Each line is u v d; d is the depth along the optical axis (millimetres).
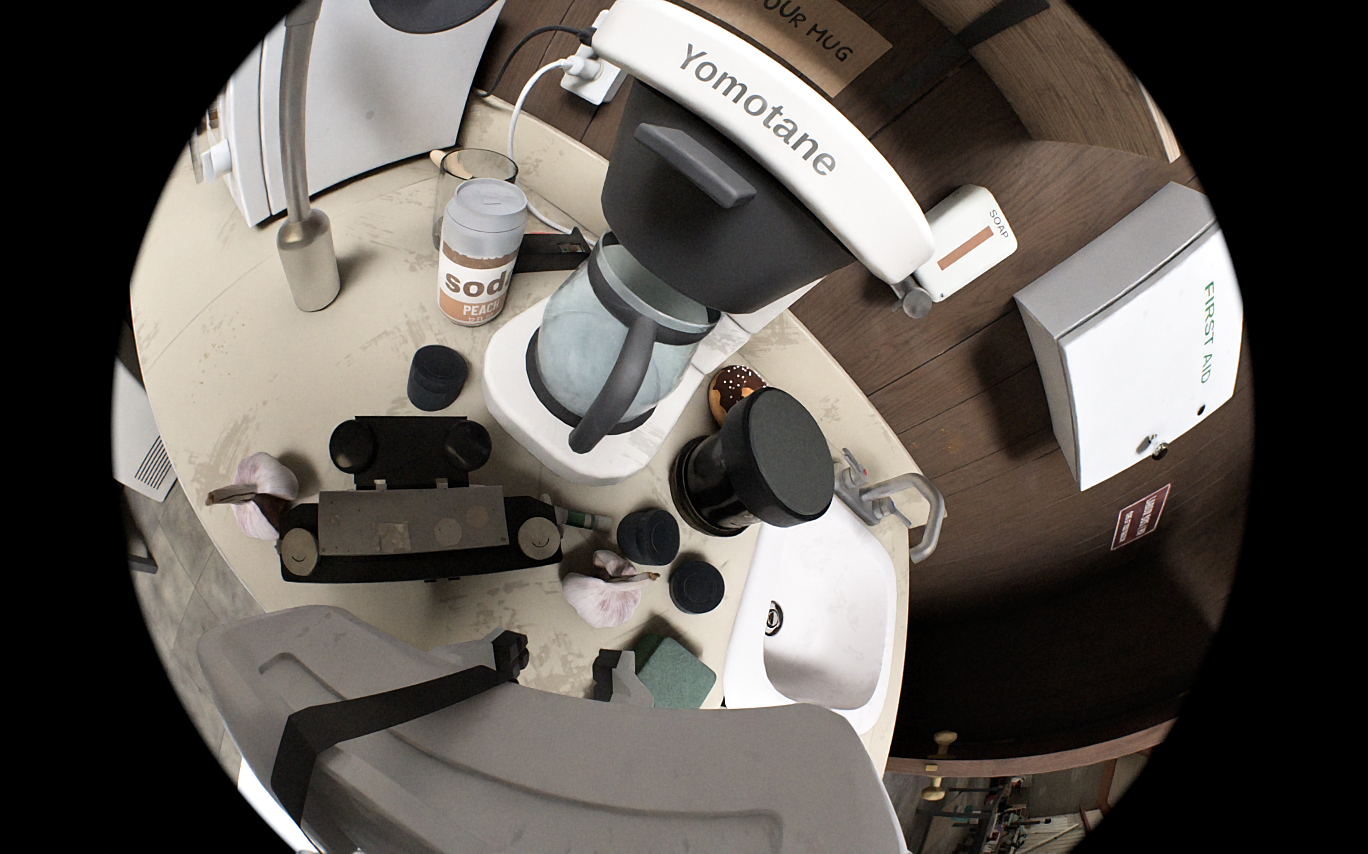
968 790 1420
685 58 57
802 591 530
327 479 139
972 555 629
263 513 85
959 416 411
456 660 82
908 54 135
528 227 340
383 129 176
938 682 846
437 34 118
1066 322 177
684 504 282
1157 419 122
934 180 226
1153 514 244
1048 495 411
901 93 172
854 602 499
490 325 265
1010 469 424
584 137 315
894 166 237
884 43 137
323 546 90
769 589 316
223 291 82
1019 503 460
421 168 270
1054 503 414
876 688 351
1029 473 407
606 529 245
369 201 212
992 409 375
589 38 170
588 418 162
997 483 457
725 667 254
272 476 92
